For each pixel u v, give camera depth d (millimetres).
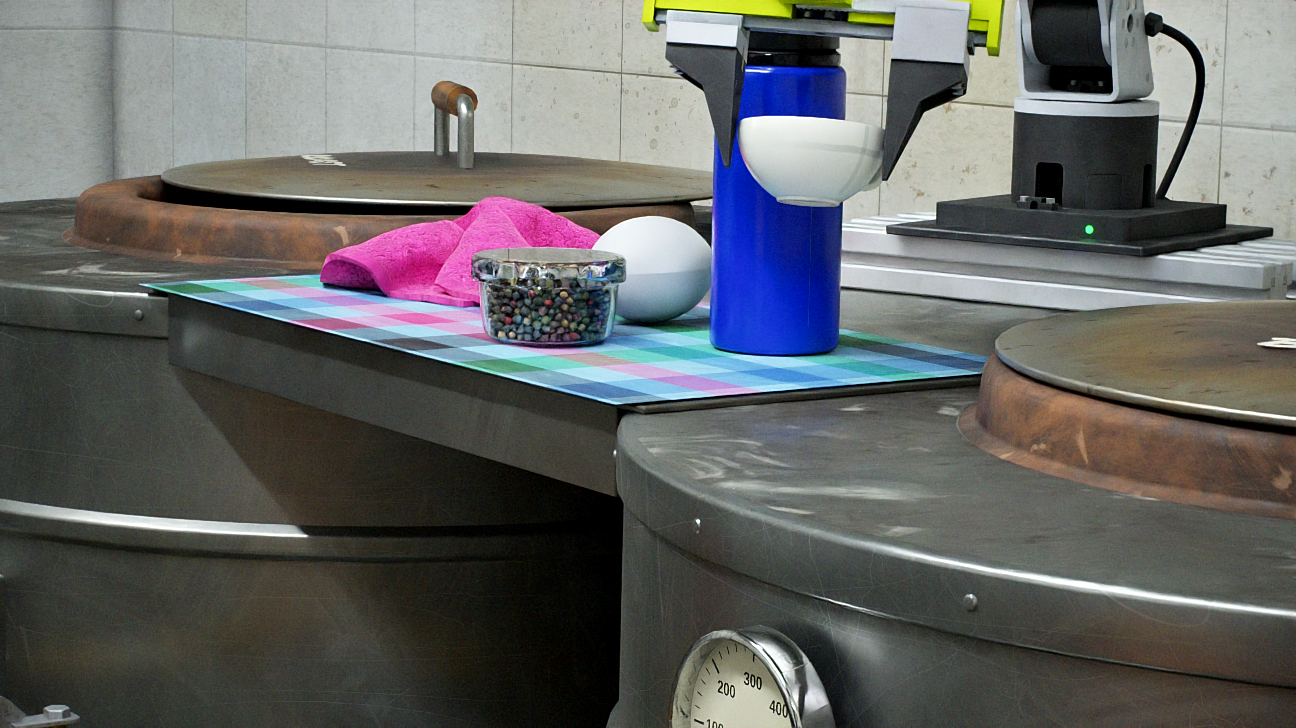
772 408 1492
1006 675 1126
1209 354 1359
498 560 1941
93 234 2181
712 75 1540
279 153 3448
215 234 2093
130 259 2106
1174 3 2226
